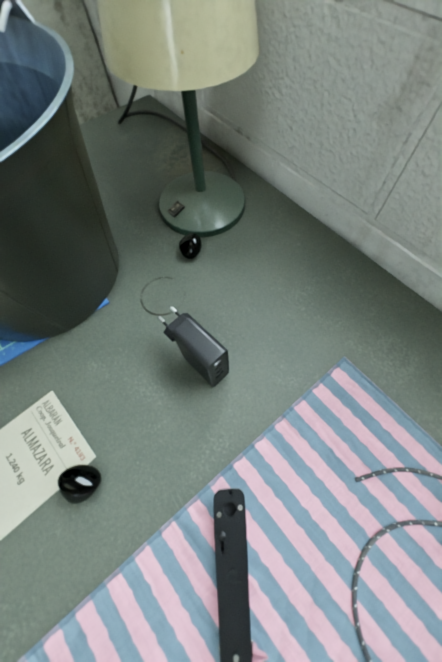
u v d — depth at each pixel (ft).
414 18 0.858
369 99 1.078
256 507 1.000
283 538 0.961
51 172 0.778
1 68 1.047
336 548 0.947
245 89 1.500
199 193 1.527
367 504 0.998
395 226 1.302
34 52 0.959
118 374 1.219
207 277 1.425
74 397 1.180
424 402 1.146
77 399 1.176
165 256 1.487
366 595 0.895
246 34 0.891
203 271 1.441
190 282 1.414
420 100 0.961
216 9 0.793
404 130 1.050
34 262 0.886
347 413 1.130
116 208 1.643
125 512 1.004
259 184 1.708
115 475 1.054
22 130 1.219
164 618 0.879
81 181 0.929
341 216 1.509
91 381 1.208
